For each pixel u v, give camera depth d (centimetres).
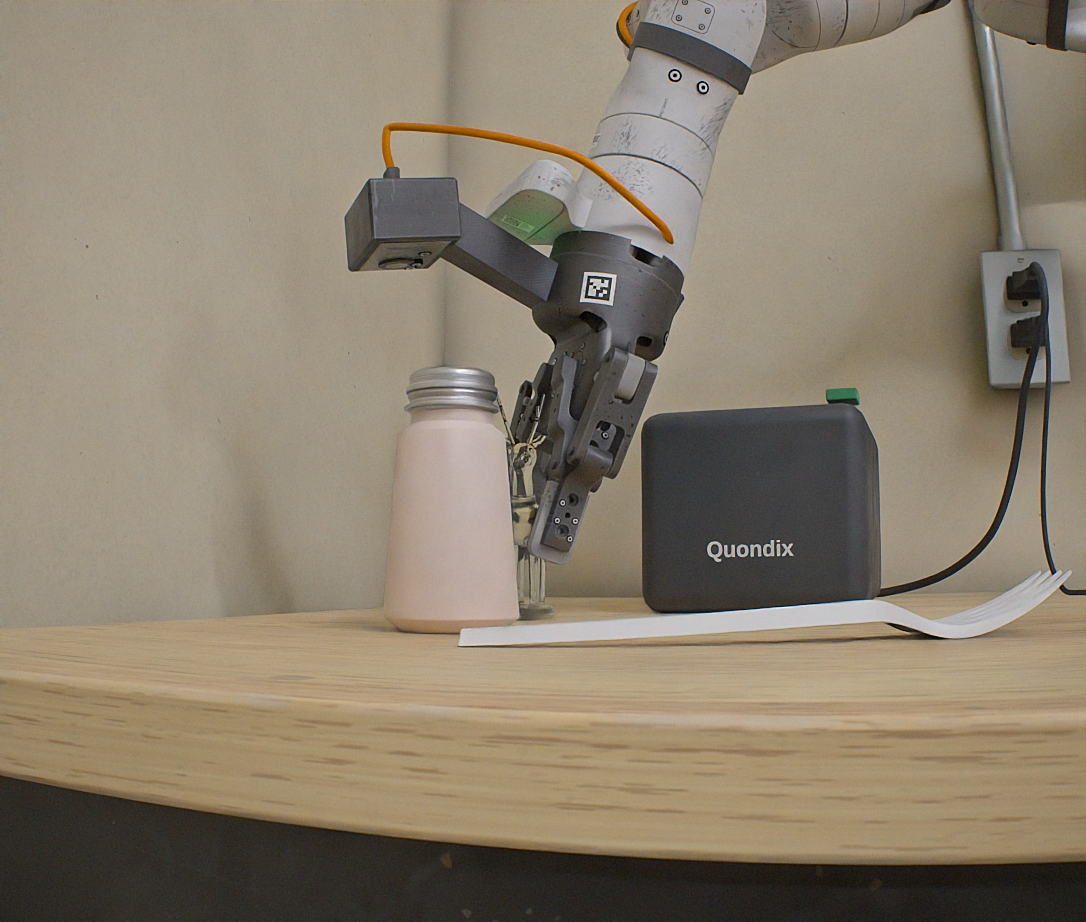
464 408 43.0
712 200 92.6
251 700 21.2
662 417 59.8
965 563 73.2
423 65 95.3
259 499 67.0
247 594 65.1
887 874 19.9
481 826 19.4
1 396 45.2
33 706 23.0
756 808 18.0
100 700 22.4
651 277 54.0
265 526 67.6
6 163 45.3
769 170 91.3
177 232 58.9
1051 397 82.0
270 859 24.1
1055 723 16.6
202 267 61.4
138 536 54.8
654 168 54.9
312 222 74.7
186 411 59.6
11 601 45.2
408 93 91.8
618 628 34.8
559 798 19.1
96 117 51.6
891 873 19.9
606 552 92.1
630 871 21.5
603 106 96.7
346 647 34.0
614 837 18.7
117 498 53.3
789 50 62.8
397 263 54.0
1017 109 85.1
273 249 69.5
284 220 70.9
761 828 17.9
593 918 21.7
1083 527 80.1
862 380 87.0
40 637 33.4
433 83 97.6
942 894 19.6
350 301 80.4
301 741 20.8
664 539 58.6
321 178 76.1
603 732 19.0
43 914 26.1
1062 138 83.6
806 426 56.4
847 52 90.2
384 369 86.0
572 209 53.5
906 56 88.5
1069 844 16.2
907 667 25.4
